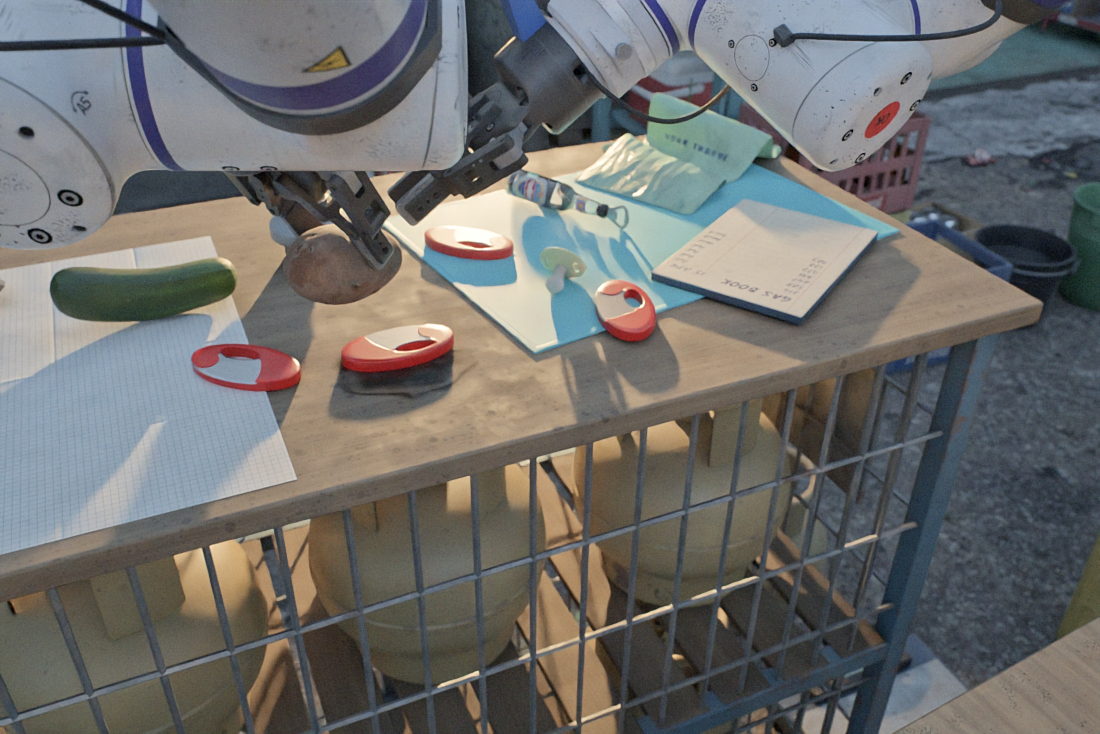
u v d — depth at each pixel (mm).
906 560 1072
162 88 421
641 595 1182
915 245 985
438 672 1069
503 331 835
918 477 1024
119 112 424
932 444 994
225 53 327
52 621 866
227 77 360
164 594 872
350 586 978
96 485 659
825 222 1003
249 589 960
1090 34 5482
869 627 1151
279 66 335
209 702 901
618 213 1040
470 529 985
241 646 737
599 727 1031
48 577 603
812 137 631
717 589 954
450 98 431
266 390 754
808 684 1101
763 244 958
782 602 1713
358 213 657
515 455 712
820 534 1741
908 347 837
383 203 674
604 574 1220
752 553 1111
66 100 404
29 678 849
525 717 1041
